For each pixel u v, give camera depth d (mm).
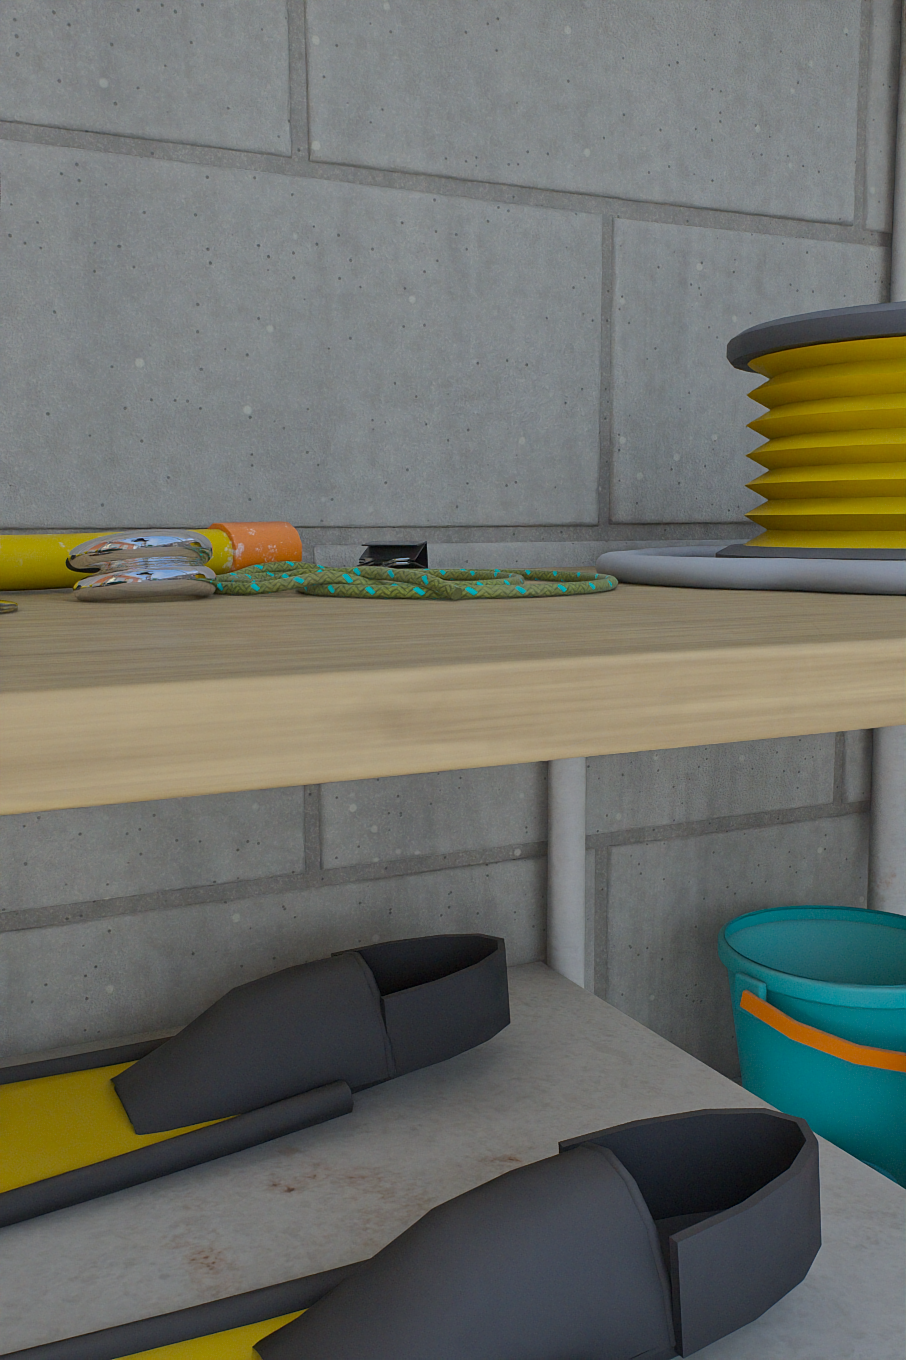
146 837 688
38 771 220
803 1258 433
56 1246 489
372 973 611
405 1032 602
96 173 639
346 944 746
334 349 703
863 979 818
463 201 727
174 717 229
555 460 773
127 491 663
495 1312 381
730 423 825
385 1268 401
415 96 707
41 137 630
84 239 640
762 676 287
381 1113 596
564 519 780
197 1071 570
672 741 278
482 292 739
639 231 780
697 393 811
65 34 626
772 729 290
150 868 691
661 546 813
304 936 734
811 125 827
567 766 766
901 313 512
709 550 737
